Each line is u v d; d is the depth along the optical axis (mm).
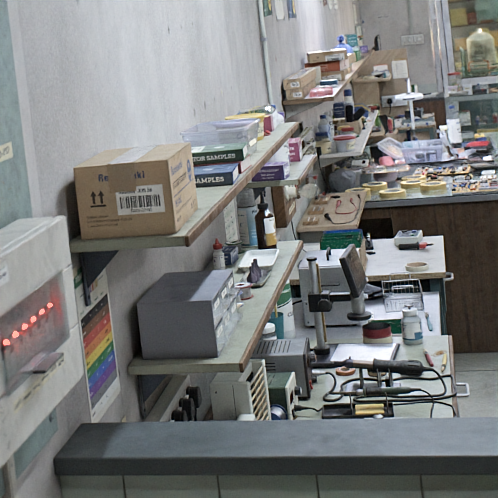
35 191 1900
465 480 1694
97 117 2288
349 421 1859
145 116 2661
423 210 5751
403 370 3083
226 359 2267
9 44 1796
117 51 2483
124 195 2005
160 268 2651
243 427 1887
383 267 4360
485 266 5687
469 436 1741
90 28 2304
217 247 3023
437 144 7165
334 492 1748
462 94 9590
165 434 1896
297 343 3212
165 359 2314
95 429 1958
